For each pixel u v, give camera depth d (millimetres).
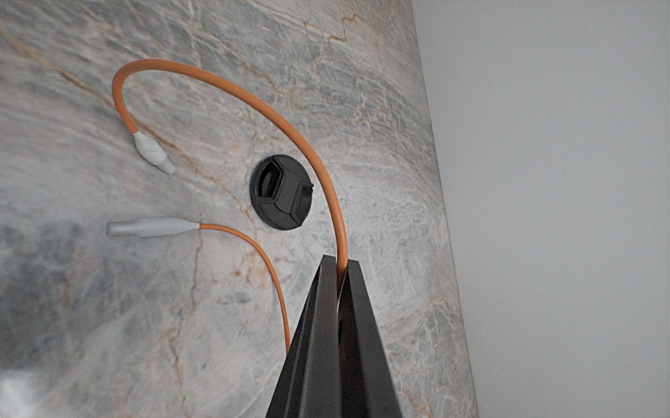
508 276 491
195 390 184
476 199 498
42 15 146
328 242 289
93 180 155
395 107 422
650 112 359
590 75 384
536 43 411
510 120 447
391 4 442
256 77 241
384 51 412
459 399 506
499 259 494
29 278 134
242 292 214
